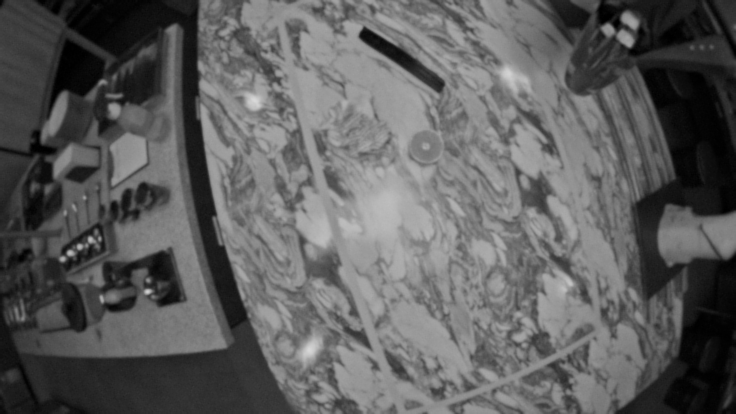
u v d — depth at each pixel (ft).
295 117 1.799
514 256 1.766
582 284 1.757
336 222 1.772
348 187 1.781
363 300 1.754
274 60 1.817
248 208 1.776
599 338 1.738
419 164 1.787
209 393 4.583
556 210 1.778
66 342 1.714
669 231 1.528
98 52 3.702
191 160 2.019
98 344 1.726
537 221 1.775
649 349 1.726
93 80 4.886
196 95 2.239
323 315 1.750
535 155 1.792
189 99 2.101
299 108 1.801
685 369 4.546
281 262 1.763
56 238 1.768
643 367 1.719
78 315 0.797
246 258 1.763
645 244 1.649
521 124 1.800
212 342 1.746
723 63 0.273
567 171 1.788
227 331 1.837
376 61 1.815
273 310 1.750
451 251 1.767
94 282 1.755
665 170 1.753
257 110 1.802
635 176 1.689
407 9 1.835
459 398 1.724
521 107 1.805
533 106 1.806
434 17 1.832
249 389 4.599
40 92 2.011
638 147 1.800
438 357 1.739
